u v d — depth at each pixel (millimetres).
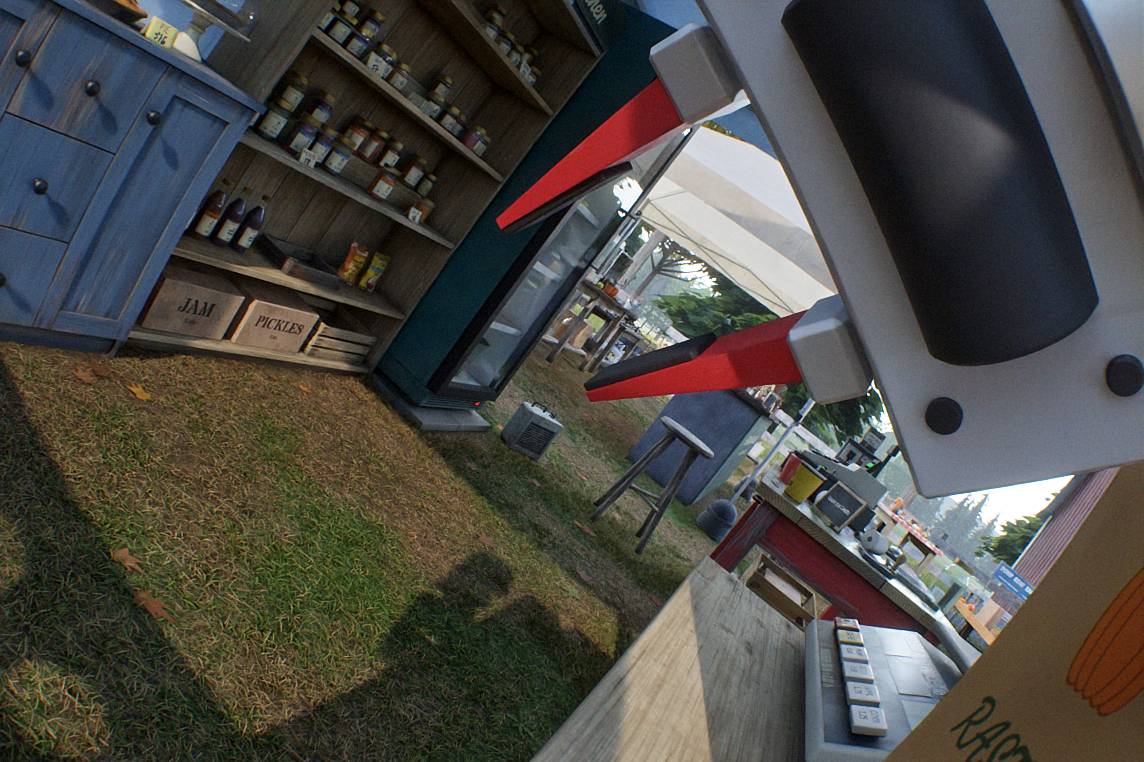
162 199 1465
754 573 2644
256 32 1625
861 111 79
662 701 358
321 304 2797
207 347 2012
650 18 2726
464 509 2449
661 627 457
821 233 101
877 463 2617
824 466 2426
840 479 2627
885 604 1801
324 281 2371
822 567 1862
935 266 82
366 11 2022
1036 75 72
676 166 5001
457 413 3275
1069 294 76
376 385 2914
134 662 923
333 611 1440
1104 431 86
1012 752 193
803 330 120
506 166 2788
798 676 544
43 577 905
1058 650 214
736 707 410
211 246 1891
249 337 2197
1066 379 87
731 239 7603
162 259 1568
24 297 1260
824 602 5231
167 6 1505
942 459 105
